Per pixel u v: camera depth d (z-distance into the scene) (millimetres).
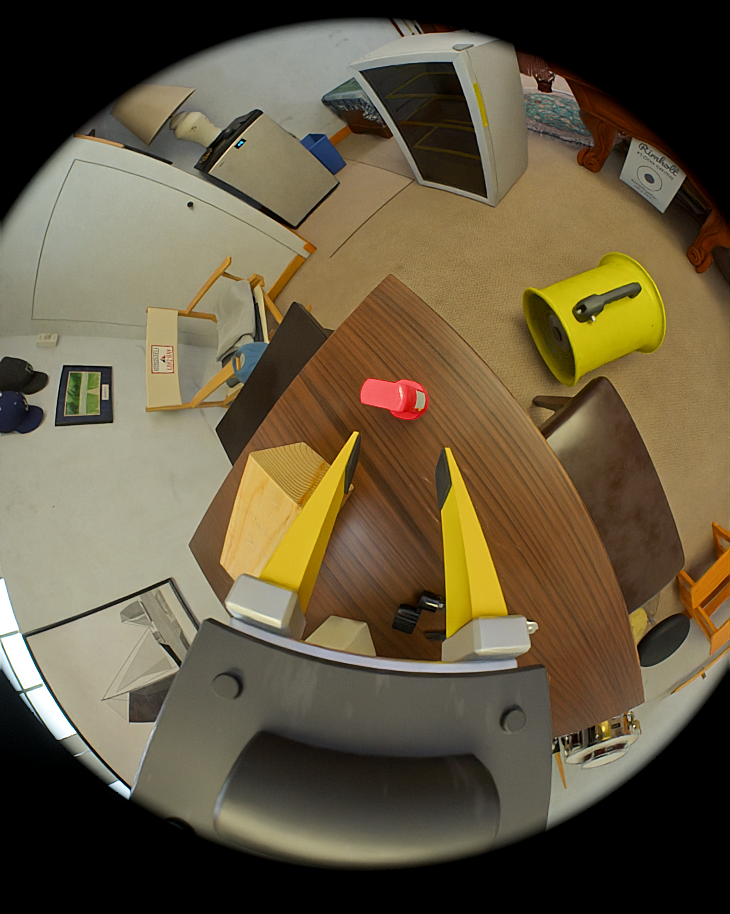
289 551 70
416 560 259
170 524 697
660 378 555
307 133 891
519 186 673
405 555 264
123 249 535
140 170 287
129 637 352
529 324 757
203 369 1288
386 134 850
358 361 264
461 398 220
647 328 380
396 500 262
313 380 295
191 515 784
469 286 930
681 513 513
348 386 274
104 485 555
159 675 339
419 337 231
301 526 80
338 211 1158
